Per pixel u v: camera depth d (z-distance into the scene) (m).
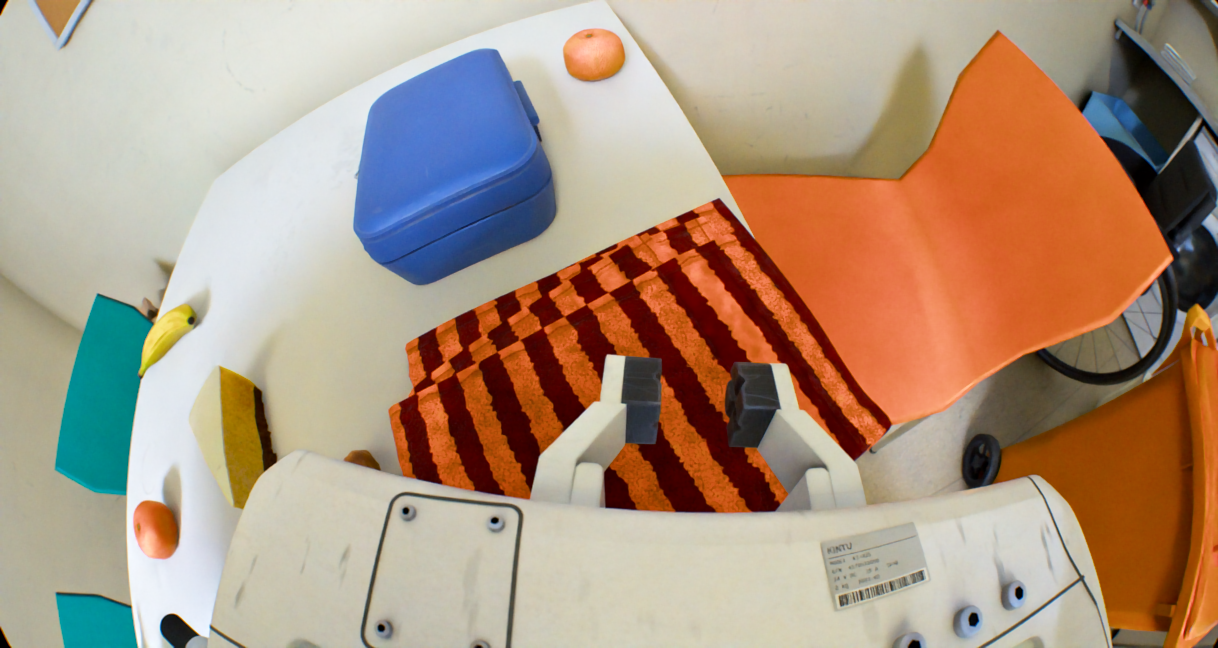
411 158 0.239
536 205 0.253
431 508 0.065
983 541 0.051
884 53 0.633
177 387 0.290
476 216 0.239
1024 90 0.278
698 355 0.215
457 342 0.248
